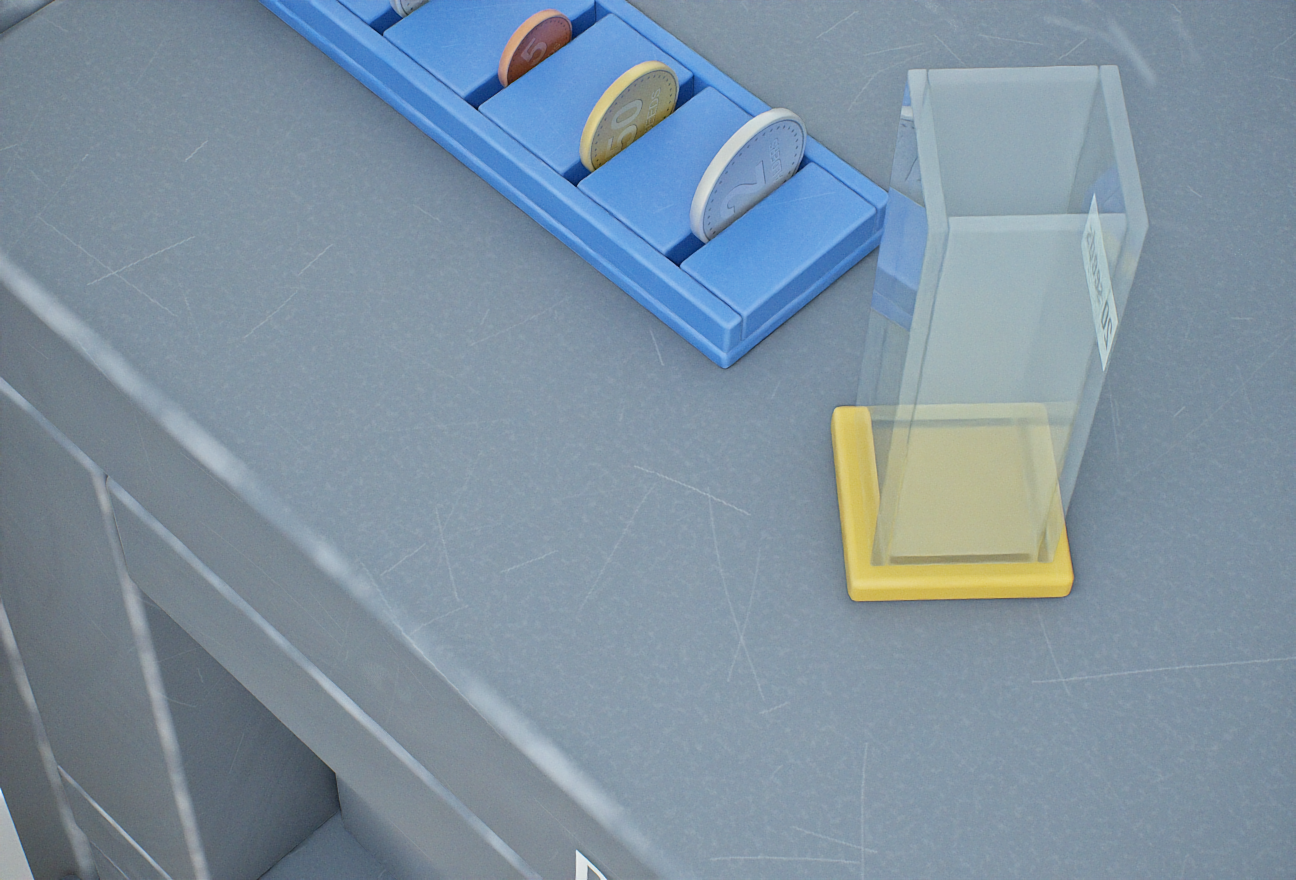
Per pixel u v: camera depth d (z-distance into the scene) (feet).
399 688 1.417
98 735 2.012
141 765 1.968
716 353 1.458
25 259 1.499
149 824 2.067
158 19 1.610
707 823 1.303
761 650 1.362
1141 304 1.502
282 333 1.473
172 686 1.826
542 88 1.529
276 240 1.512
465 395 1.452
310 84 1.583
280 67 1.590
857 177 1.496
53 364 1.522
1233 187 1.555
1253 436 1.450
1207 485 1.430
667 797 1.311
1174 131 1.579
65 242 1.507
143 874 2.196
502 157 1.504
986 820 1.309
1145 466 1.436
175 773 1.917
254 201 1.529
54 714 2.079
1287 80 1.605
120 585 1.709
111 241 1.508
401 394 1.451
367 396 1.450
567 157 1.499
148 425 1.462
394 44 1.549
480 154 1.522
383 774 1.533
